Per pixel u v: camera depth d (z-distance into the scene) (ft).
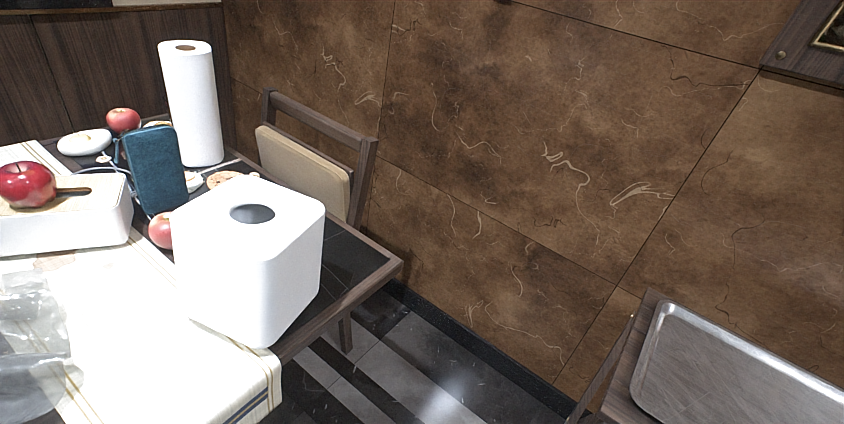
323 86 5.113
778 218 2.900
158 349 2.131
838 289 2.870
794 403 2.566
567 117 3.484
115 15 4.756
